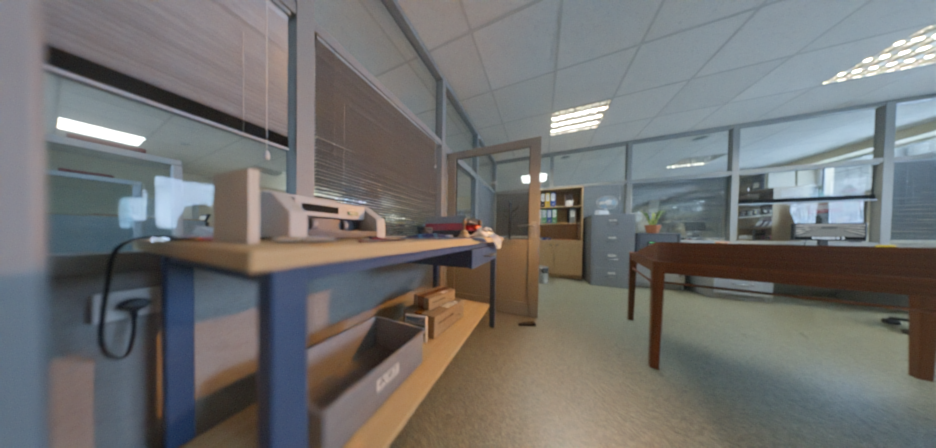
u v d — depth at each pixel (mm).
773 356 1051
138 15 439
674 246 913
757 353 1077
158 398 464
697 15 1236
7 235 154
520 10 1215
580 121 2457
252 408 543
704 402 755
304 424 259
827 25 1288
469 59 1560
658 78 1731
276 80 664
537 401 753
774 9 1200
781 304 1868
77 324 381
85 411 390
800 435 633
